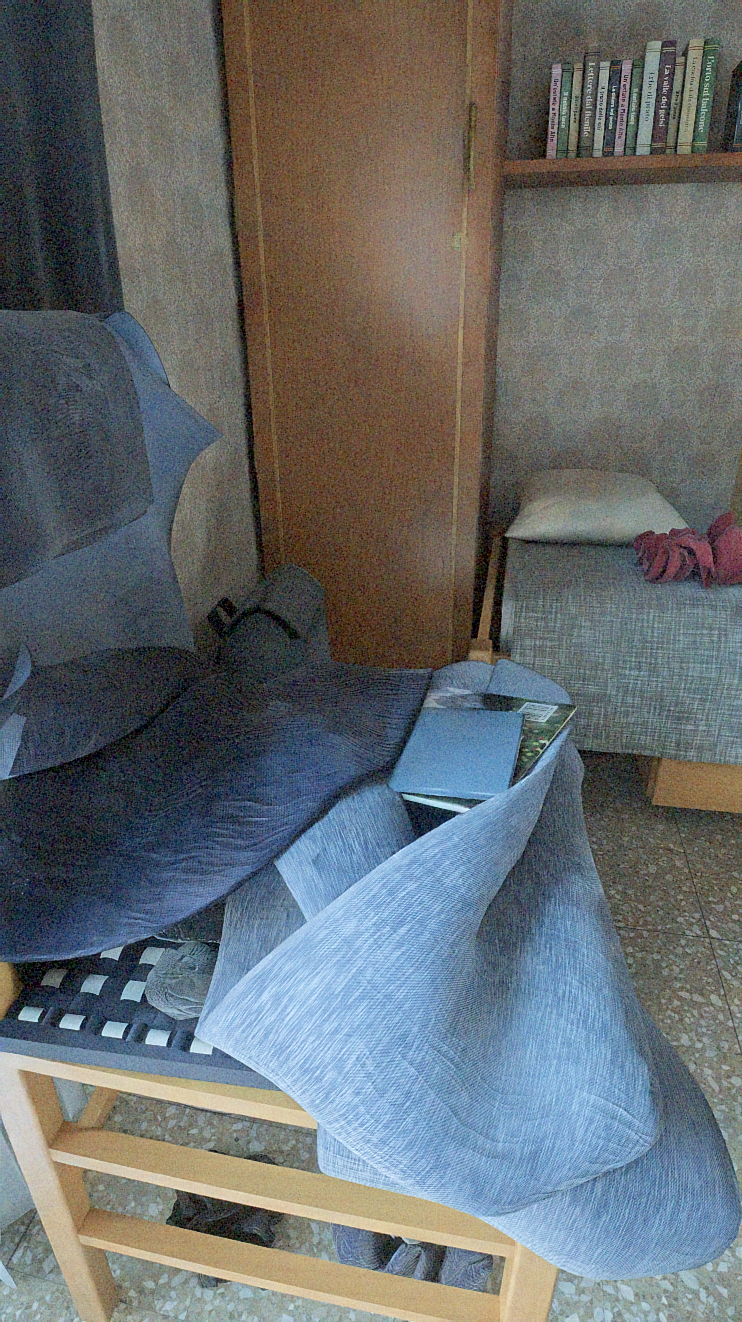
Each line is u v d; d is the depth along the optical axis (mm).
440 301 1259
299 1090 315
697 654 1157
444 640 1547
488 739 521
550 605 1207
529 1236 343
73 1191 551
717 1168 371
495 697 623
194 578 1265
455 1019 329
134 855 408
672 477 1859
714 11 1431
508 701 612
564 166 1451
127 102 932
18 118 680
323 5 1100
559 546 1446
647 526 1380
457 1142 302
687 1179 355
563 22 1493
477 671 692
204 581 1307
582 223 1653
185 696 514
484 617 1395
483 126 1131
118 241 944
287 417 1406
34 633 483
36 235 731
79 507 495
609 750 1247
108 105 891
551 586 1235
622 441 1847
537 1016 363
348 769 436
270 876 464
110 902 384
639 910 1116
